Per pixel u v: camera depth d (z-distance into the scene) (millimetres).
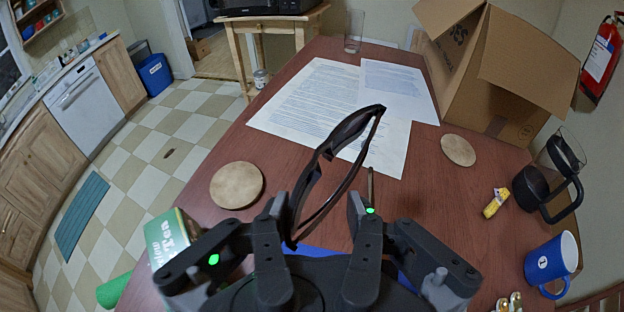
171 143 1468
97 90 1229
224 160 383
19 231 492
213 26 3665
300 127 431
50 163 877
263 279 60
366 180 346
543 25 528
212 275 83
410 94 507
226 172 353
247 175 348
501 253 231
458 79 362
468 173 342
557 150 183
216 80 2043
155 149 1435
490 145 388
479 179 331
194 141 1469
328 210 142
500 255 230
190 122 1617
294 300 57
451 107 404
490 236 256
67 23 876
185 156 1376
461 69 347
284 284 58
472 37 289
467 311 188
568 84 182
